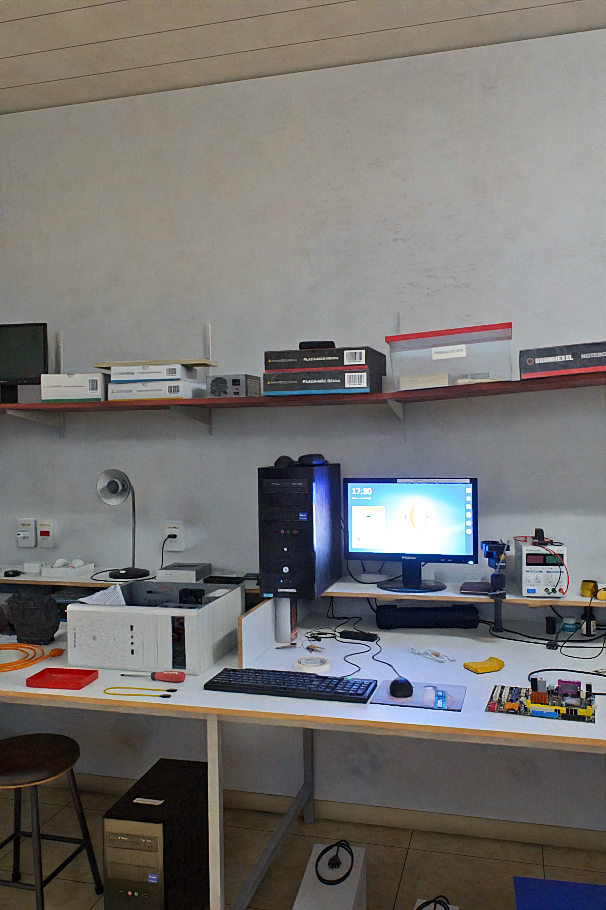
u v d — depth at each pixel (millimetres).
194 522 2995
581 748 1721
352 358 2394
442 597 2421
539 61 2630
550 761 2668
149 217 3018
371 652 2319
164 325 3011
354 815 2845
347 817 2852
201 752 3007
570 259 2618
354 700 1870
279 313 2888
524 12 2471
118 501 2781
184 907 2164
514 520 2683
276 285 2889
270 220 2890
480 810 2733
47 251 3138
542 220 2638
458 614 2576
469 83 2692
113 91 2985
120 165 3046
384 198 2777
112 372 2752
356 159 2801
